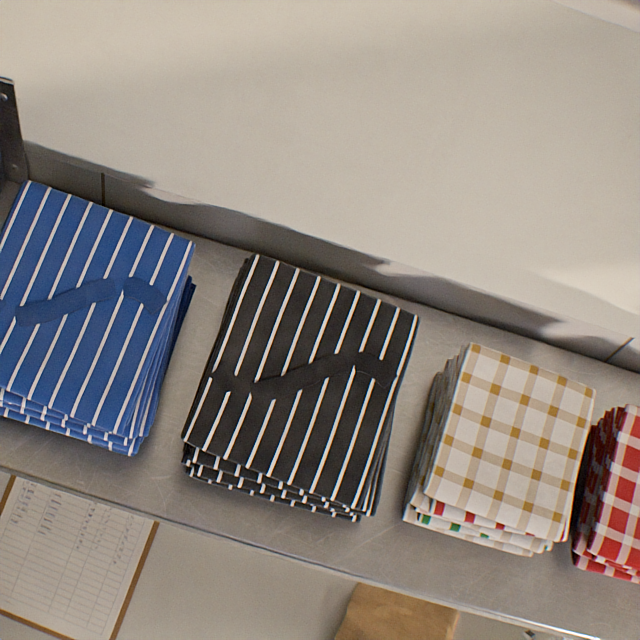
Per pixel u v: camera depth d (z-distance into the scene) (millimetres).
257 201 1228
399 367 1192
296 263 1334
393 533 1228
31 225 1221
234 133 1118
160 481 1248
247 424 1173
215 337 1301
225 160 1171
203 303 1314
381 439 1165
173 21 982
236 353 1199
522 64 873
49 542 1738
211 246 1336
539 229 1087
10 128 1243
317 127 1060
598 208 1017
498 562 1215
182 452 1258
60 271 1208
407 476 1248
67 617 1701
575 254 1105
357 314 1209
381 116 1009
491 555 1218
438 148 1023
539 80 883
